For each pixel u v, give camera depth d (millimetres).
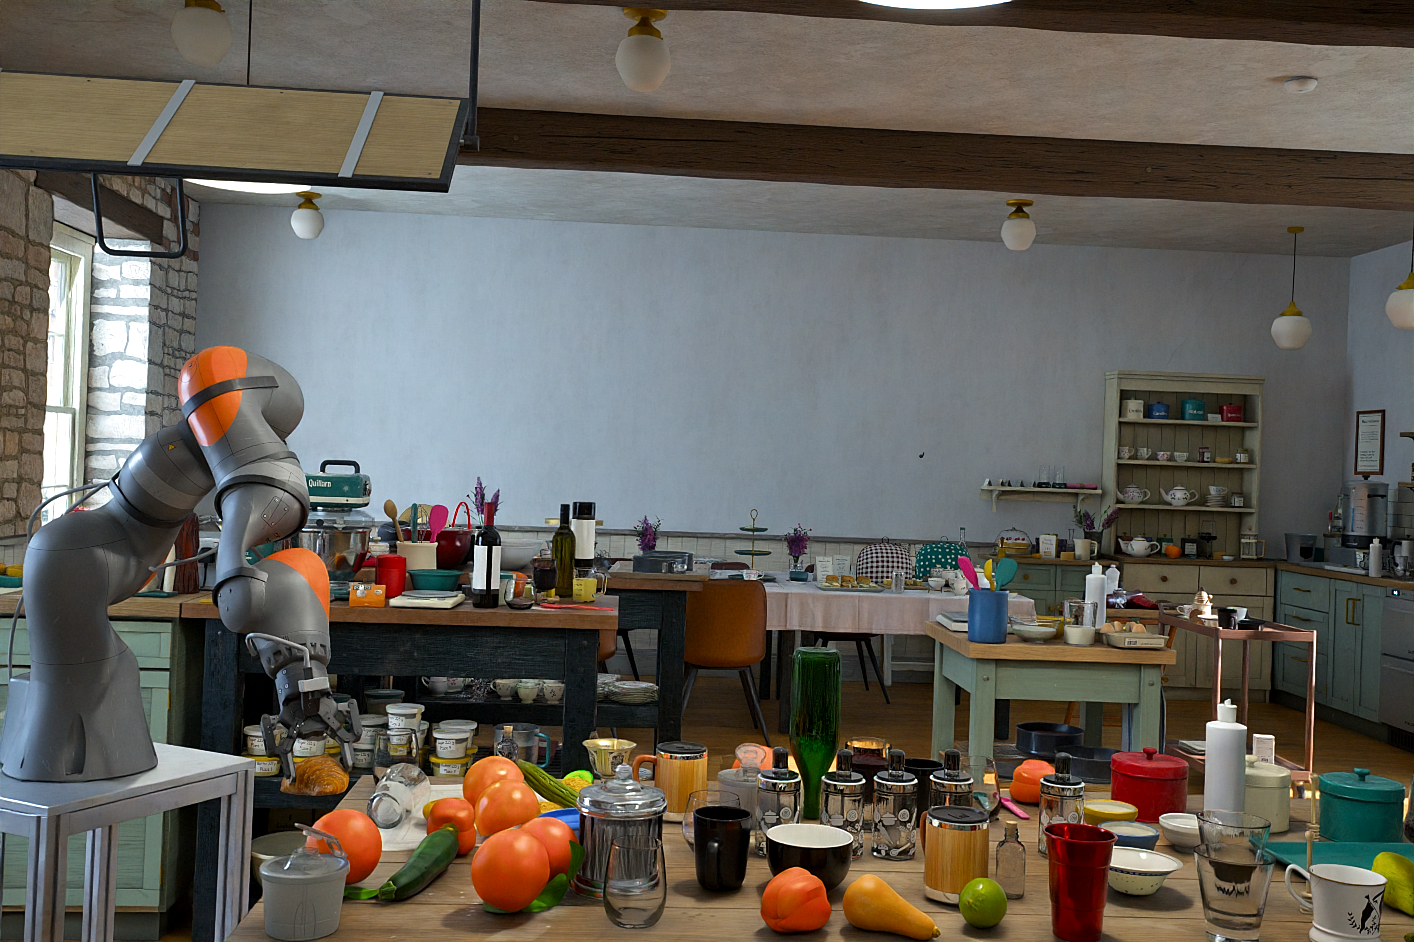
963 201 7952
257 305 8965
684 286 9140
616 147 6269
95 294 8035
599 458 9105
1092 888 1731
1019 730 4370
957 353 9256
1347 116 5889
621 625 5213
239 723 3904
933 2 2305
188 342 8783
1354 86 5452
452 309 9044
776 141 6315
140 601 3810
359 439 9007
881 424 9223
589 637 3910
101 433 8031
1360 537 8510
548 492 9084
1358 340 9281
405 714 3988
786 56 5295
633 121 6279
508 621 3865
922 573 8133
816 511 9196
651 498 9127
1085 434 9311
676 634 5206
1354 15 4062
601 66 5522
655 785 2260
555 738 6887
